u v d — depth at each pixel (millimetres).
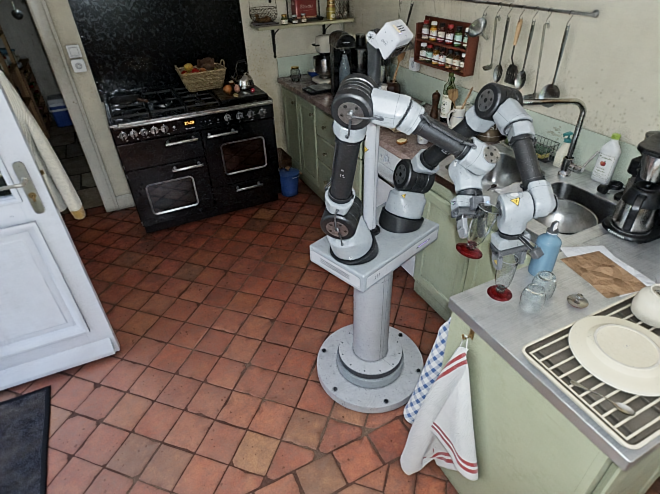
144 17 3006
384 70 3148
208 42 3271
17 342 2046
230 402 2040
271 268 2888
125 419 1979
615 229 1585
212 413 1994
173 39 3155
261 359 2250
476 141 1097
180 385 2127
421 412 1558
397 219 1702
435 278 2364
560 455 1104
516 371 1168
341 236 1475
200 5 3124
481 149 1097
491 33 2328
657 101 1702
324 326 2435
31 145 1754
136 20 2994
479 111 1330
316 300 2616
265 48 3490
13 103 1645
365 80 1074
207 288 2732
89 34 2913
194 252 3065
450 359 1389
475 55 2460
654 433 923
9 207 1724
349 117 1071
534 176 1164
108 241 3207
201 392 2090
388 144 2371
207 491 1707
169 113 2887
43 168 1819
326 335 2380
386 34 1254
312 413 1982
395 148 2322
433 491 1686
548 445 1135
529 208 1127
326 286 2721
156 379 2160
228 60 3402
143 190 2999
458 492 1675
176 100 3135
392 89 3086
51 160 1809
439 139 1094
